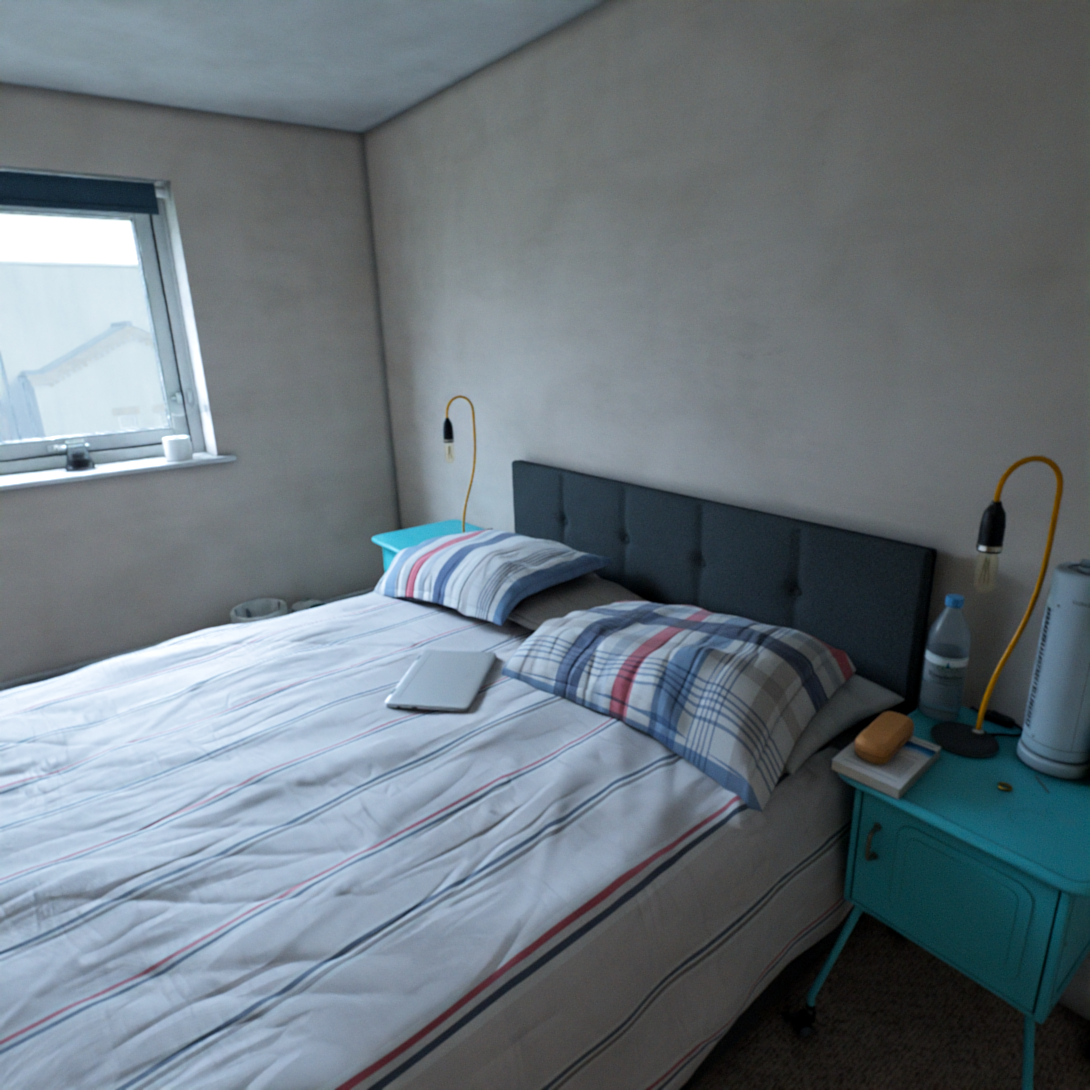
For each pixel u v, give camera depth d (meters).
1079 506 1.395
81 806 1.401
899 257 1.566
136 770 1.513
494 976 1.020
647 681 1.566
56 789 1.468
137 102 2.811
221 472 3.298
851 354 1.697
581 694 1.695
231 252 3.129
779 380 1.865
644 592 2.321
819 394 1.783
